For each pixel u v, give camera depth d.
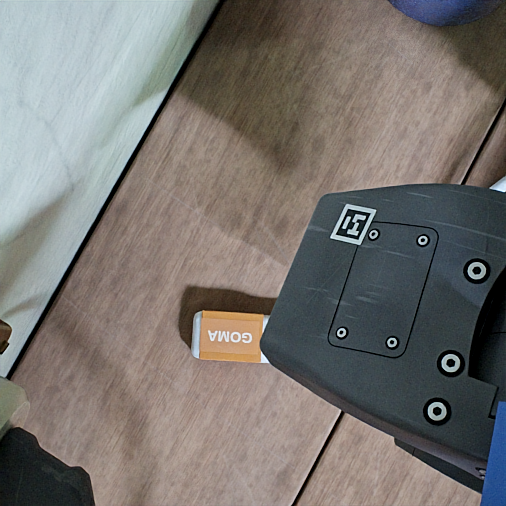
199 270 0.502
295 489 0.492
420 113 0.514
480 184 0.510
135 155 0.523
